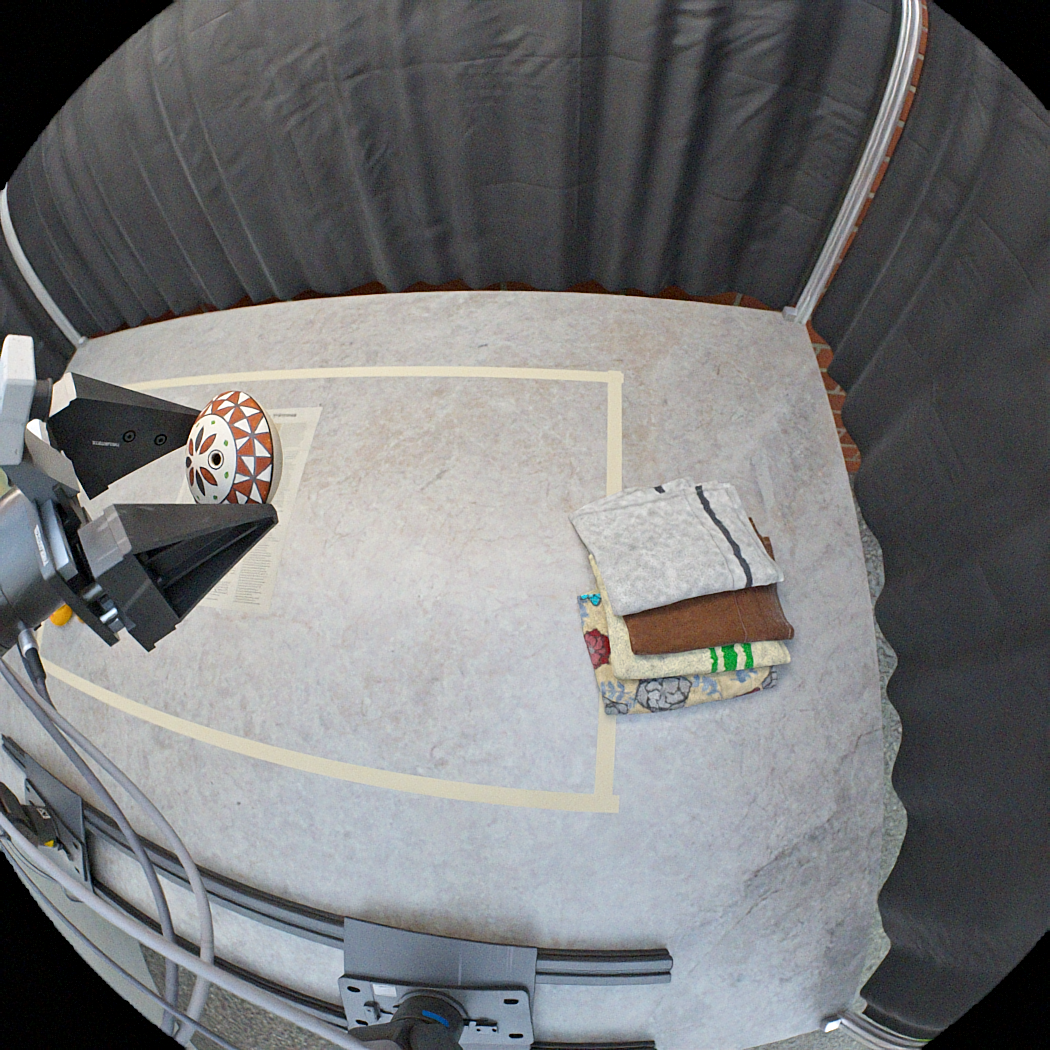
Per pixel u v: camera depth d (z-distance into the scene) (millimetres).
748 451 599
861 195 475
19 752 374
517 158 535
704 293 715
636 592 465
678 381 645
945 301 380
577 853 415
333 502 574
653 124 472
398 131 493
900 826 961
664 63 395
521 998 315
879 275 516
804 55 346
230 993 732
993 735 303
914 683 422
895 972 288
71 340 718
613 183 560
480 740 462
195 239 600
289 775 441
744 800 431
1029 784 230
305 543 551
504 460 594
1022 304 268
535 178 553
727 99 433
